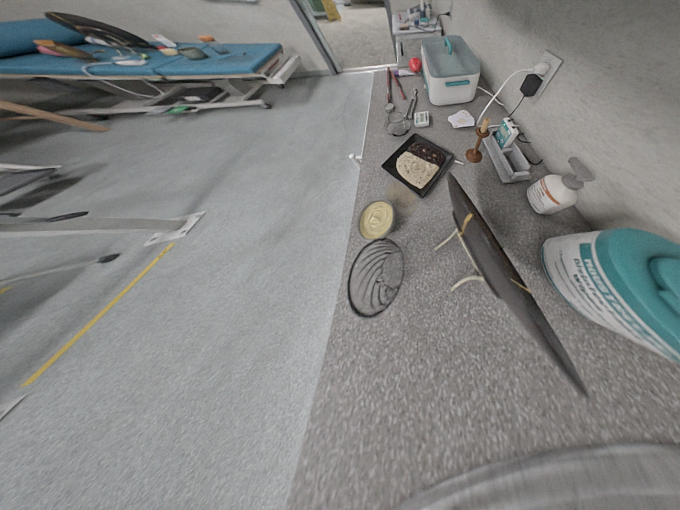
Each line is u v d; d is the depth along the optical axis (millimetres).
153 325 1021
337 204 1322
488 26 765
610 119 344
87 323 1066
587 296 277
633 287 218
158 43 1976
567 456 267
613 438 277
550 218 429
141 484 807
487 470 261
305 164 1578
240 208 1347
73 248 1288
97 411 907
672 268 219
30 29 1724
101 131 1939
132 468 825
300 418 809
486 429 274
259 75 1771
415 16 1629
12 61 1627
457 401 283
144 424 867
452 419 277
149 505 786
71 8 1976
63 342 1041
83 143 1850
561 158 465
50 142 1870
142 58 1720
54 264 1246
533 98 538
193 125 1975
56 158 1749
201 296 1059
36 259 1274
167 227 1242
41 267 1245
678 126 273
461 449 268
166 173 1590
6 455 897
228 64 1712
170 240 1253
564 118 439
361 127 1874
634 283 219
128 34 1721
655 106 289
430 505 253
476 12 871
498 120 665
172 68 1640
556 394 289
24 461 882
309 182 1456
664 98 280
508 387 289
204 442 820
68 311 1106
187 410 864
